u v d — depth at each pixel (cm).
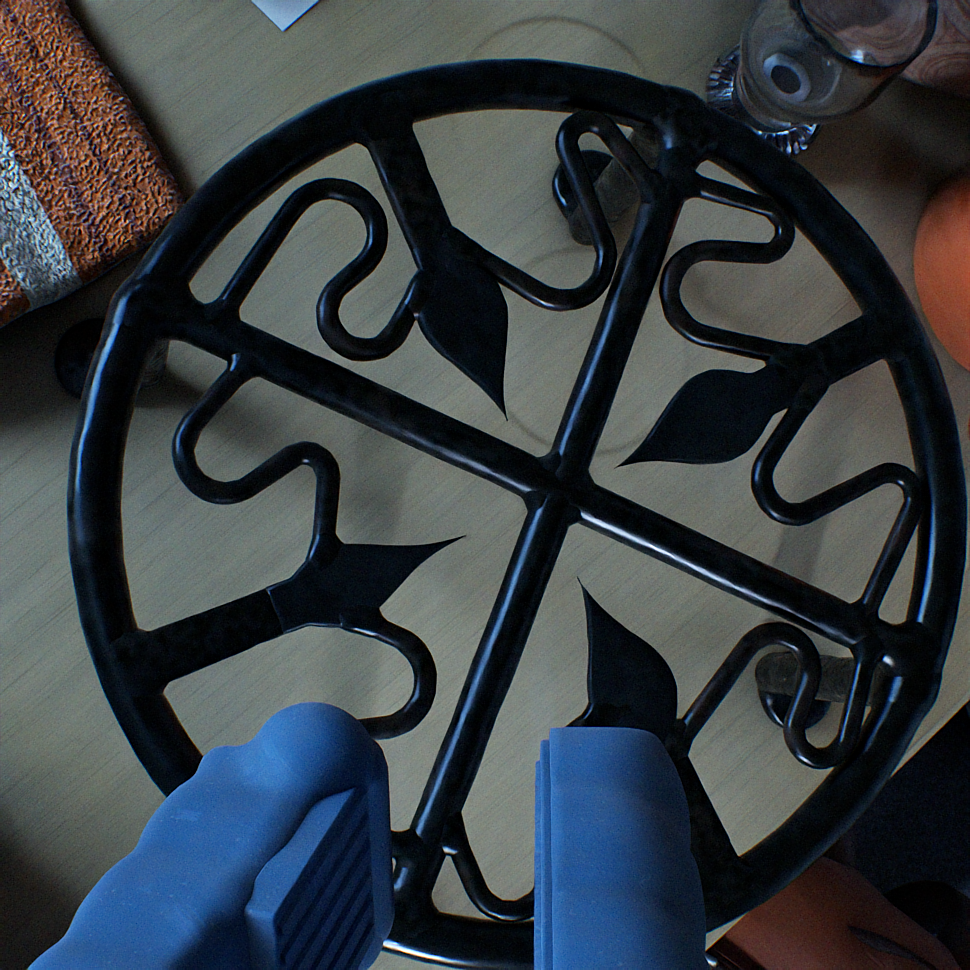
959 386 46.7
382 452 43.8
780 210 34.9
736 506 45.2
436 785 32.6
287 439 43.4
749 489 45.4
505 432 44.4
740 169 35.1
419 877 32.2
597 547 44.5
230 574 42.8
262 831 20.2
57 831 41.4
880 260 35.2
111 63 43.6
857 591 45.6
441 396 44.2
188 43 44.0
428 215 33.6
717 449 34.2
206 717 42.3
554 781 21.1
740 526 45.2
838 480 45.8
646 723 33.3
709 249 34.6
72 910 41.2
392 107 33.6
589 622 33.4
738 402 34.3
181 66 43.9
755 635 33.9
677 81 46.2
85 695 41.9
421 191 33.6
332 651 43.0
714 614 44.8
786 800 44.7
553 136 45.4
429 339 33.4
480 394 44.4
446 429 33.1
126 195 42.7
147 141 43.0
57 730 41.6
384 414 33.0
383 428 33.2
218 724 42.4
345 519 43.4
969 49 42.4
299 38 44.5
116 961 17.6
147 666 31.8
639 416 45.0
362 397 32.9
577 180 34.3
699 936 19.4
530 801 43.5
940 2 41.5
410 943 32.1
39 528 42.1
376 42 44.8
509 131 45.2
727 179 46.2
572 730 22.2
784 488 45.5
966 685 45.9
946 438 35.0
